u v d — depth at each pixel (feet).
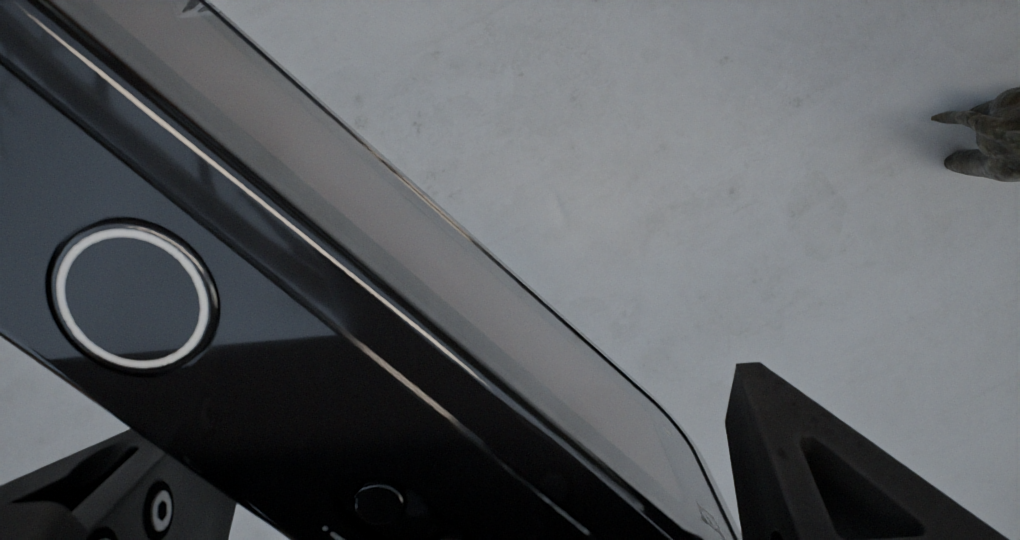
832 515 0.390
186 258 0.321
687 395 1.422
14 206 0.313
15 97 0.298
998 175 1.181
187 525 0.377
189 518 0.379
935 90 1.371
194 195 0.313
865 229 1.399
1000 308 1.433
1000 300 1.431
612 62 1.334
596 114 1.344
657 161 1.361
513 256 1.370
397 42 1.310
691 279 1.393
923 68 1.365
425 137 1.334
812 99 1.362
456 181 1.347
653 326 1.401
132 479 0.336
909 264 1.412
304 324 0.333
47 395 1.358
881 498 0.352
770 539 0.378
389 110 1.324
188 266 0.322
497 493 0.363
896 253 1.408
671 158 1.362
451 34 1.313
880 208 1.395
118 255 0.320
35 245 0.319
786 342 1.419
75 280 0.323
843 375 1.434
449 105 1.329
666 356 1.410
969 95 1.376
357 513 0.368
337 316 0.332
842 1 1.342
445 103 1.328
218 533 0.412
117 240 0.318
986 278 1.424
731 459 0.443
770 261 1.397
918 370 1.440
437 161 1.340
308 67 1.307
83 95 0.298
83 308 0.328
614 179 1.361
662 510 0.379
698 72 1.344
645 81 1.341
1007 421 1.464
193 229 0.317
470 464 0.358
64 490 0.346
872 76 1.362
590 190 1.362
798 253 1.398
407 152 1.336
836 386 1.436
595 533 0.374
